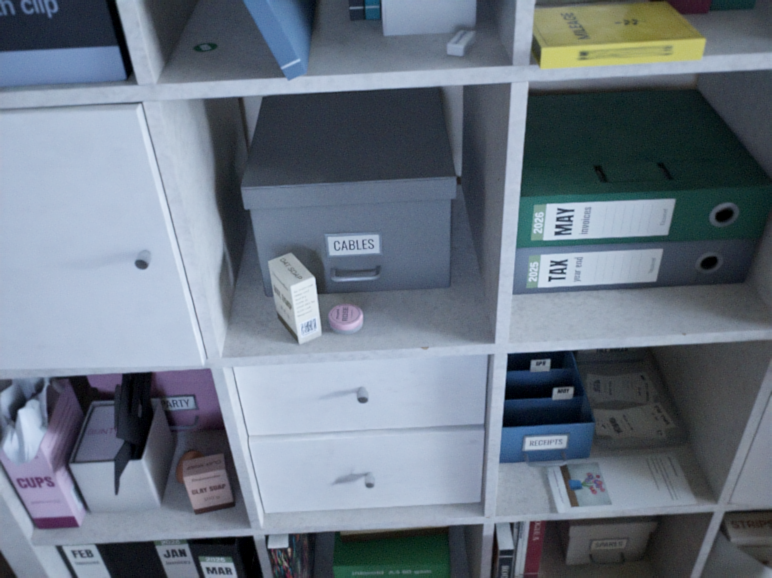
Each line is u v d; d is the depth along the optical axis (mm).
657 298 983
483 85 911
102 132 726
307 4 808
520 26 688
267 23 669
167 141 747
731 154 969
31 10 679
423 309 985
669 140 1005
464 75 715
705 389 1164
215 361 931
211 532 1147
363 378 1004
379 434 1064
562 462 1190
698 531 1220
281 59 690
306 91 720
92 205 777
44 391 1043
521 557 1394
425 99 1084
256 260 1087
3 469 1080
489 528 1162
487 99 884
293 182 913
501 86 780
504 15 740
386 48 759
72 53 704
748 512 1292
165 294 848
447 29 786
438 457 1094
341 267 992
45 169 752
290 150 978
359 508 1165
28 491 1102
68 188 765
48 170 752
